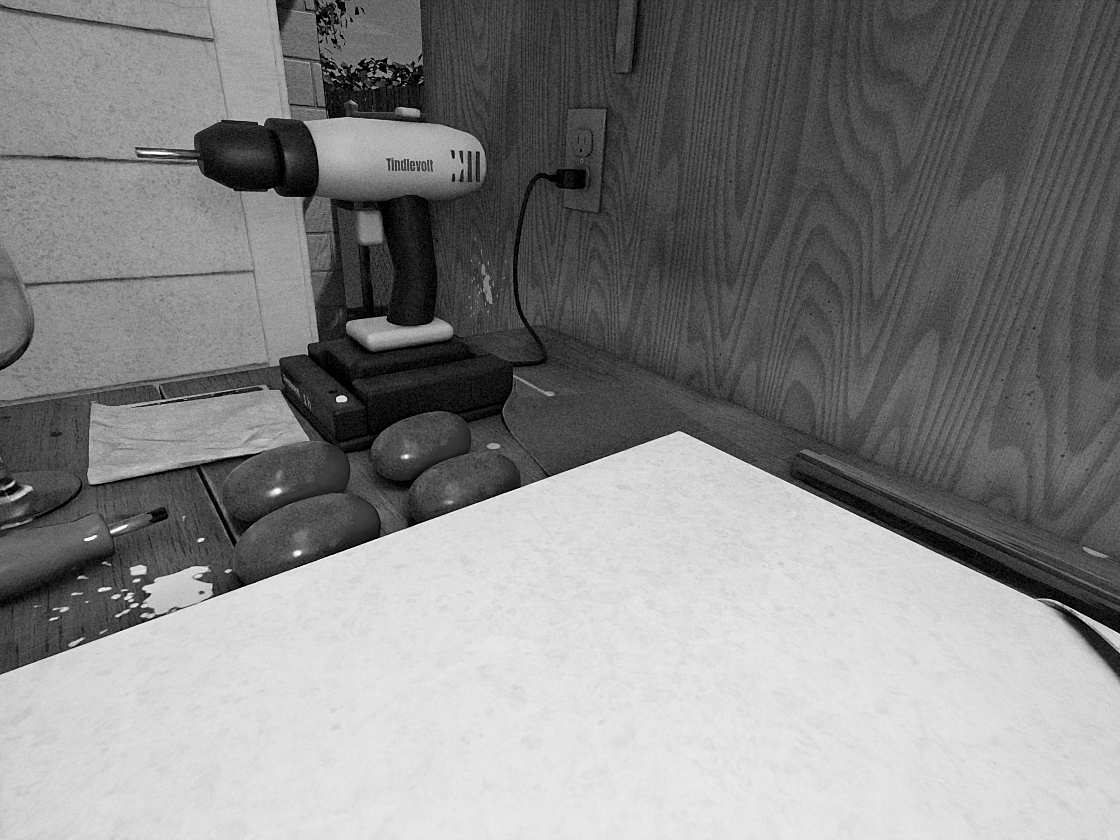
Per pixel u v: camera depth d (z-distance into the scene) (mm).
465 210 993
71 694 208
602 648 236
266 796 179
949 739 209
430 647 232
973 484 486
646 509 328
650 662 231
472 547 290
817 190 532
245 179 437
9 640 308
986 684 231
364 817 175
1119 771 203
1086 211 400
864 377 535
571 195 775
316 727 200
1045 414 440
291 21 2897
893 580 284
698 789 187
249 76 866
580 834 173
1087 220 401
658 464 375
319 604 250
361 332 535
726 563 289
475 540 295
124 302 878
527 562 282
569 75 739
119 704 205
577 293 816
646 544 299
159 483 444
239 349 988
